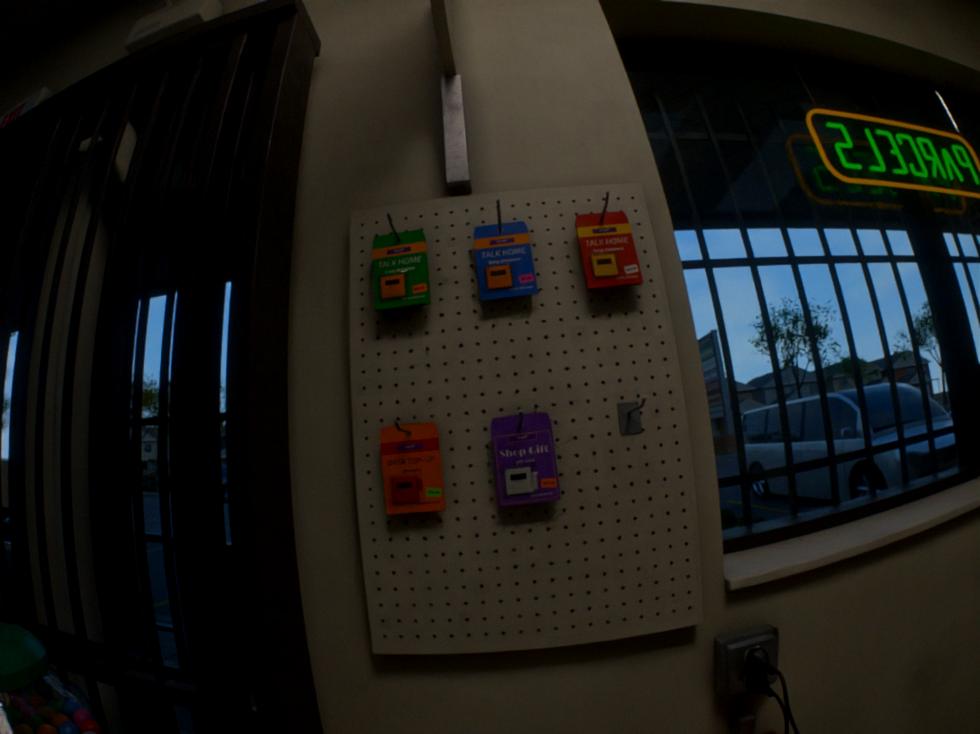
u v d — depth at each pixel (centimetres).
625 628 57.9
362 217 73.1
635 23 92.6
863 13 83.8
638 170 74.9
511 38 83.3
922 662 52.5
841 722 52.3
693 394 66.7
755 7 83.8
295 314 73.3
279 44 66.4
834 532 68.2
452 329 68.2
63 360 77.5
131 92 69.5
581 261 69.2
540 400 65.3
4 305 60.8
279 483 58.2
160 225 61.9
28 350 66.8
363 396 67.0
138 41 85.7
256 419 54.4
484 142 77.8
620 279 65.2
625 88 79.0
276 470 57.9
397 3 88.4
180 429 53.2
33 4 88.5
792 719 41.5
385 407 66.5
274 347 61.3
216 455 59.8
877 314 89.2
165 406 61.7
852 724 51.9
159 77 71.2
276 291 63.0
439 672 60.6
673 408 64.2
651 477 62.1
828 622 57.2
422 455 62.9
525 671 59.9
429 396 66.4
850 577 58.4
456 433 65.1
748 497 83.6
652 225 72.6
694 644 58.8
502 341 67.4
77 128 69.8
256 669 46.2
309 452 68.6
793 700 54.7
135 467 53.3
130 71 69.7
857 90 97.0
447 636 59.3
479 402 65.8
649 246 69.0
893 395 85.4
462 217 71.9
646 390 64.6
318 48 80.0
